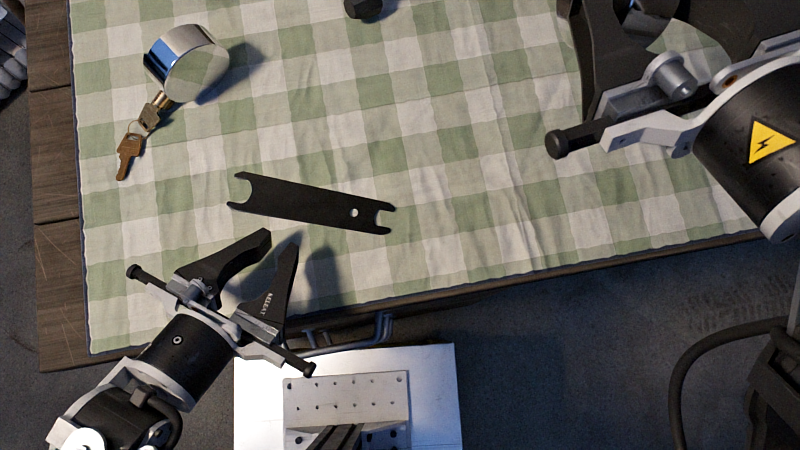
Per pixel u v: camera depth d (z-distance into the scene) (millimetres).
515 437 1285
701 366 1313
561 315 1343
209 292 437
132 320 506
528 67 554
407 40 563
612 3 264
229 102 551
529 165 532
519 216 520
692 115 541
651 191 524
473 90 549
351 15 549
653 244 513
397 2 572
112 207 529
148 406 376
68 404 1317
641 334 1331
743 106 214
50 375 1332
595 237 516
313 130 543
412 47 561
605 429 1285
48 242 524
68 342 503
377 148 538
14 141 1465
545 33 562
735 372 1308
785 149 202
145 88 556
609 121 233
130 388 1323
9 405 1319
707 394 1299
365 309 506
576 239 516
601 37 251
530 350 1327
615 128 230
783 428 241
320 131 543
